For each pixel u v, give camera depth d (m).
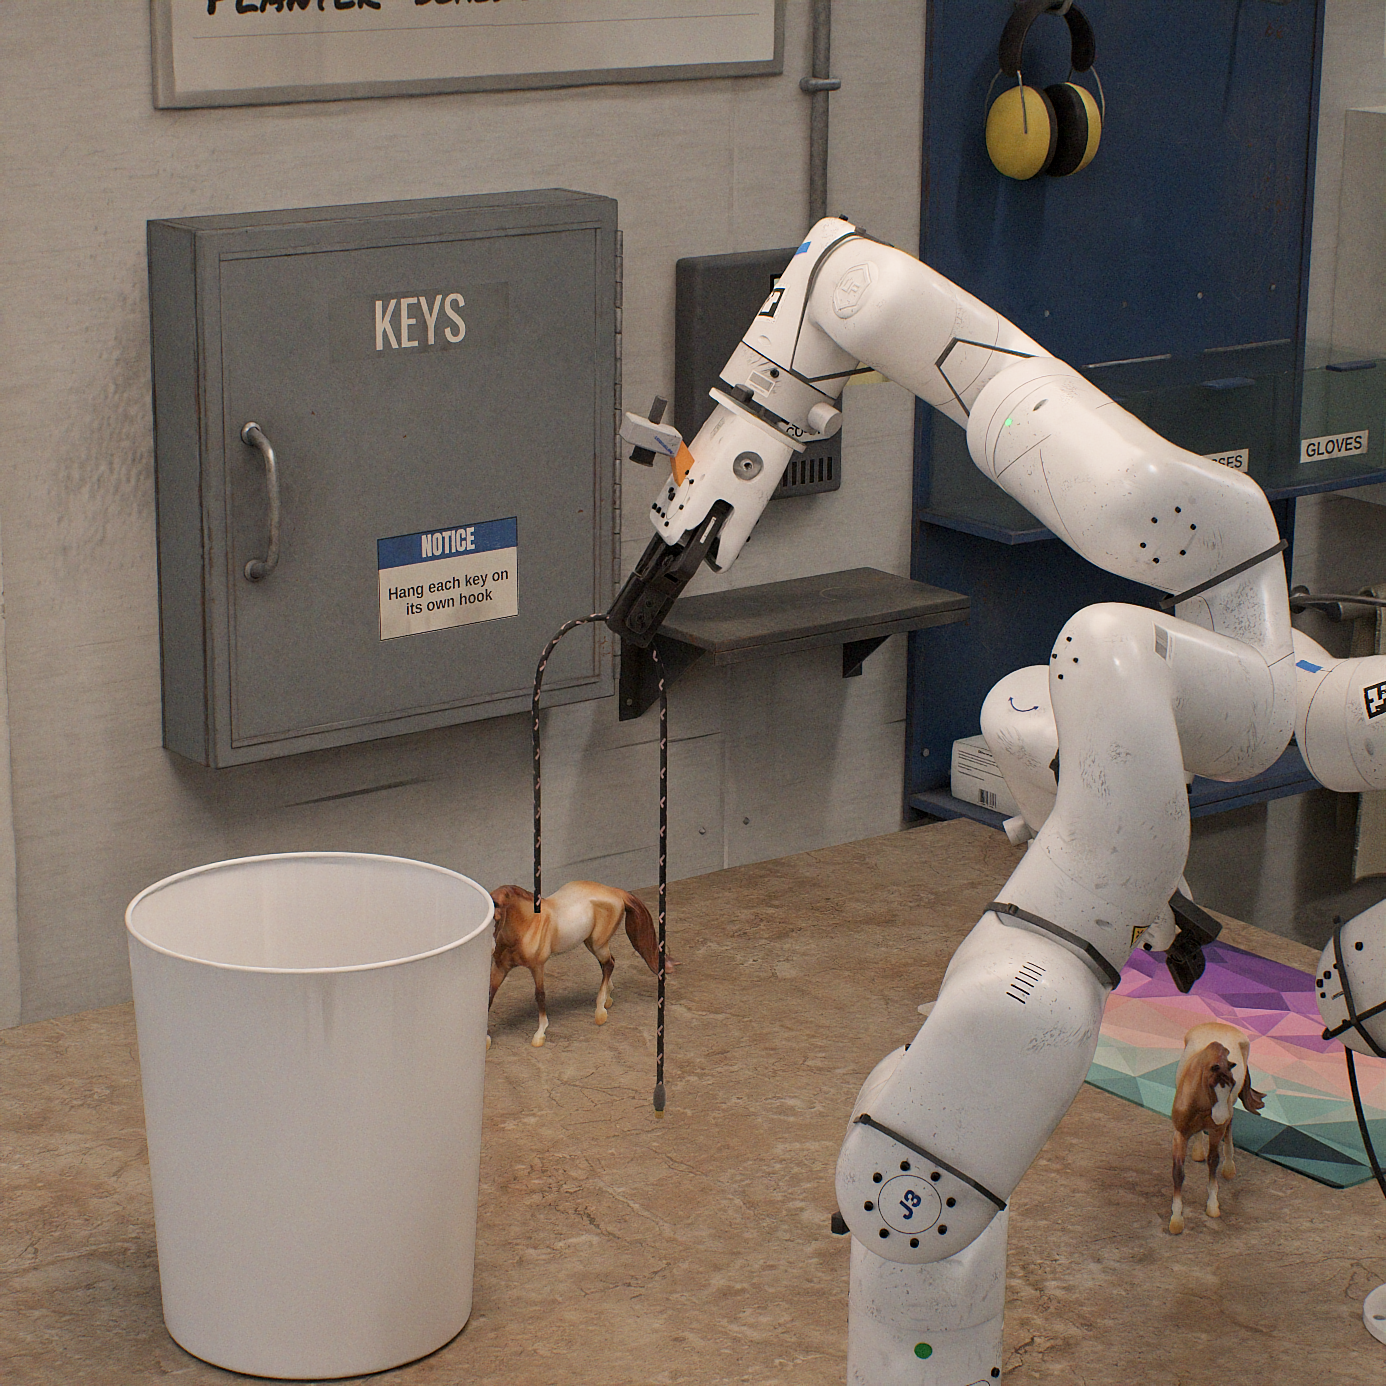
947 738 3.868
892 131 3.641
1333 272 4.103
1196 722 1.994
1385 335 4.057
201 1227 2.307
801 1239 2.556
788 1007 3.030
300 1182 2.272
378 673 3.272
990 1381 2.087
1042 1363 2.363
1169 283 3.923
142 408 3.169
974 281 3.742
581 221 3.300
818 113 3.553
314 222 3.131
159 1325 2.405
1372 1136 2.752
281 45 3.158
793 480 3.610
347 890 2.469
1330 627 4.239
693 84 3.469
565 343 3.320
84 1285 2.466
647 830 3.647
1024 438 2.078
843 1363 2.359
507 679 3.366
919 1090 1.947
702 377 3.507
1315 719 2.143
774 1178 2.665
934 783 3.871
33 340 3.087
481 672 3.345
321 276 3.138
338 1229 2.287
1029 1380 2.338
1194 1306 2.452
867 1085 2.057
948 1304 2.054
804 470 3.616
